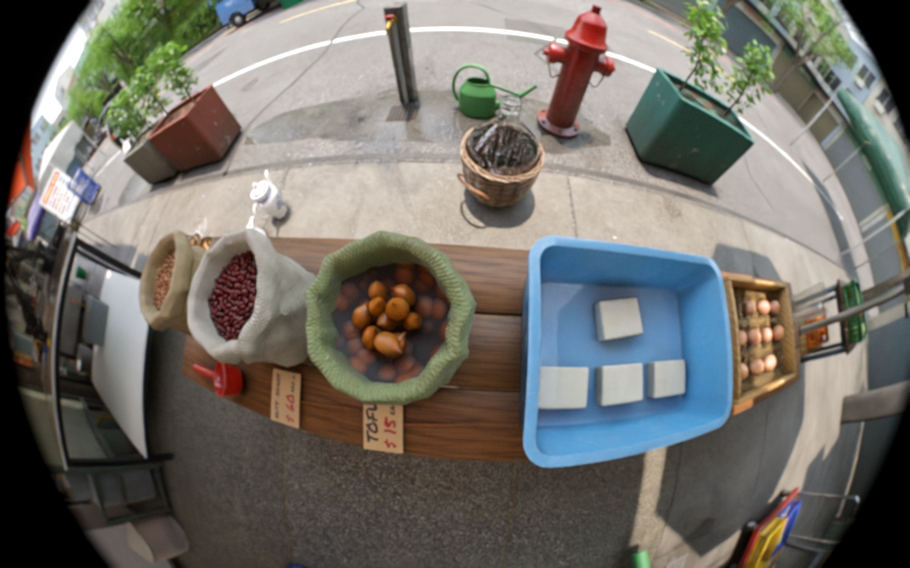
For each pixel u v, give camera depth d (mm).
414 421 418
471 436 411
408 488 725
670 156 1126
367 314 302
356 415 417
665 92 877
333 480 714
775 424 677
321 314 279
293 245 530
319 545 585
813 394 665
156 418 655
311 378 435
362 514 670
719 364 322
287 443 749
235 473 657
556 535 644
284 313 324
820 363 745
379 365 301
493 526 671
